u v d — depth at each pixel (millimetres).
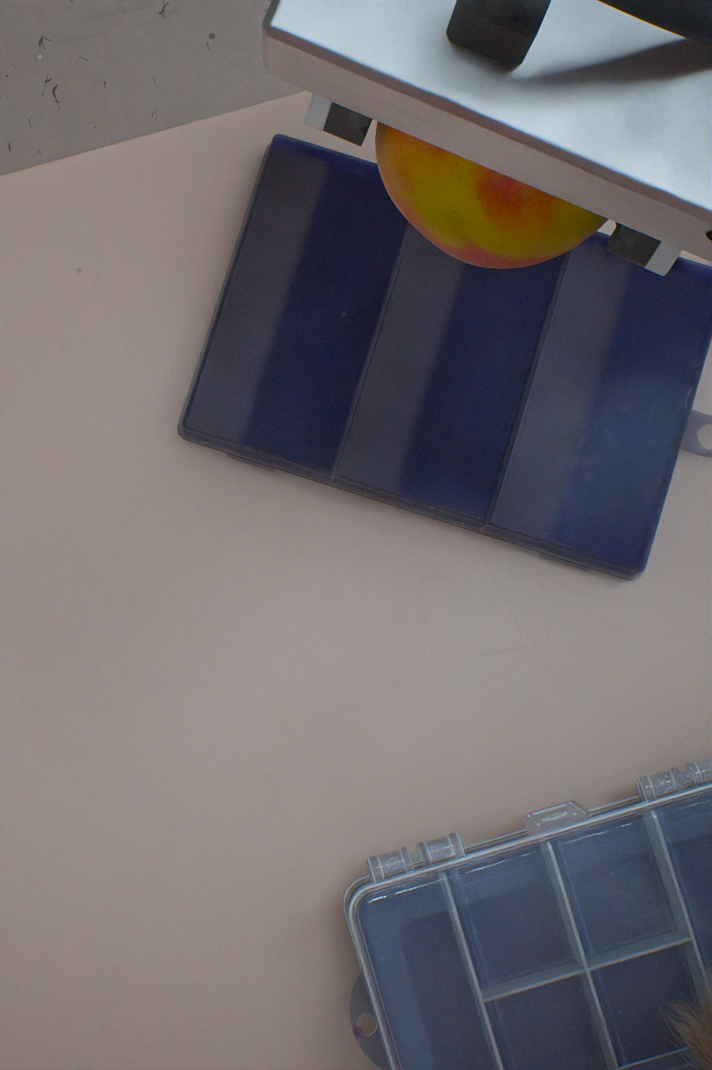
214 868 682
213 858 682
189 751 687
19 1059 675
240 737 688
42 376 705
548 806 683
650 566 693
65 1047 675
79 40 1613
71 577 695
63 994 677
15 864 683
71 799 686
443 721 687
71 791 686
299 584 694
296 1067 673
